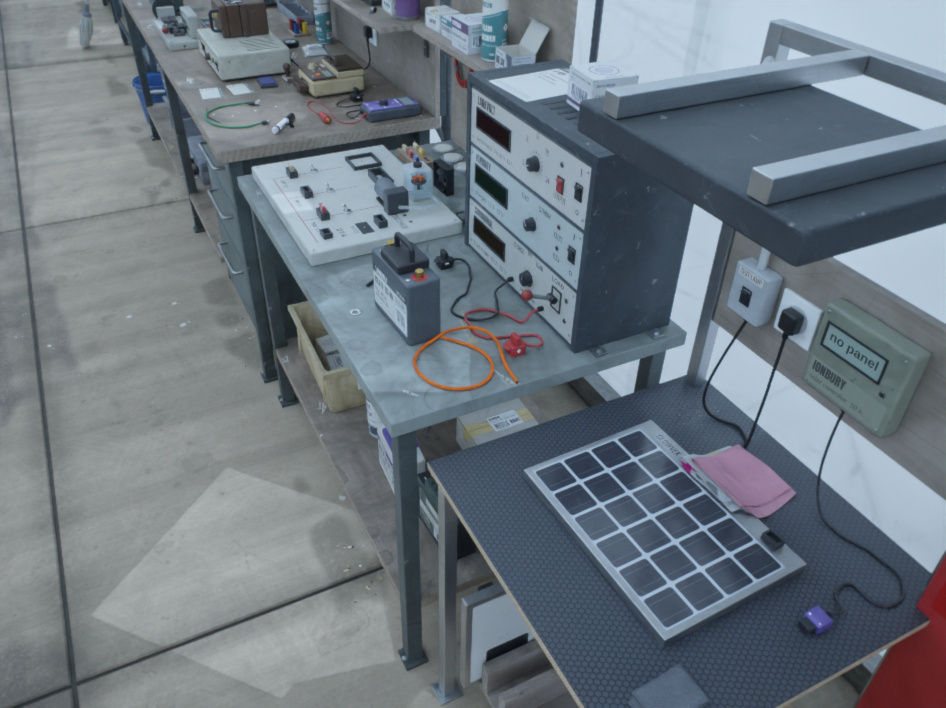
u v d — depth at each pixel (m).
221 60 2.775
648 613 1.209
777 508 1.413
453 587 1.685
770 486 1.444
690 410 1.626
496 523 1.374
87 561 2.236
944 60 1.437
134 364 2.960
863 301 1.246
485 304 1.797
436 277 1.602
